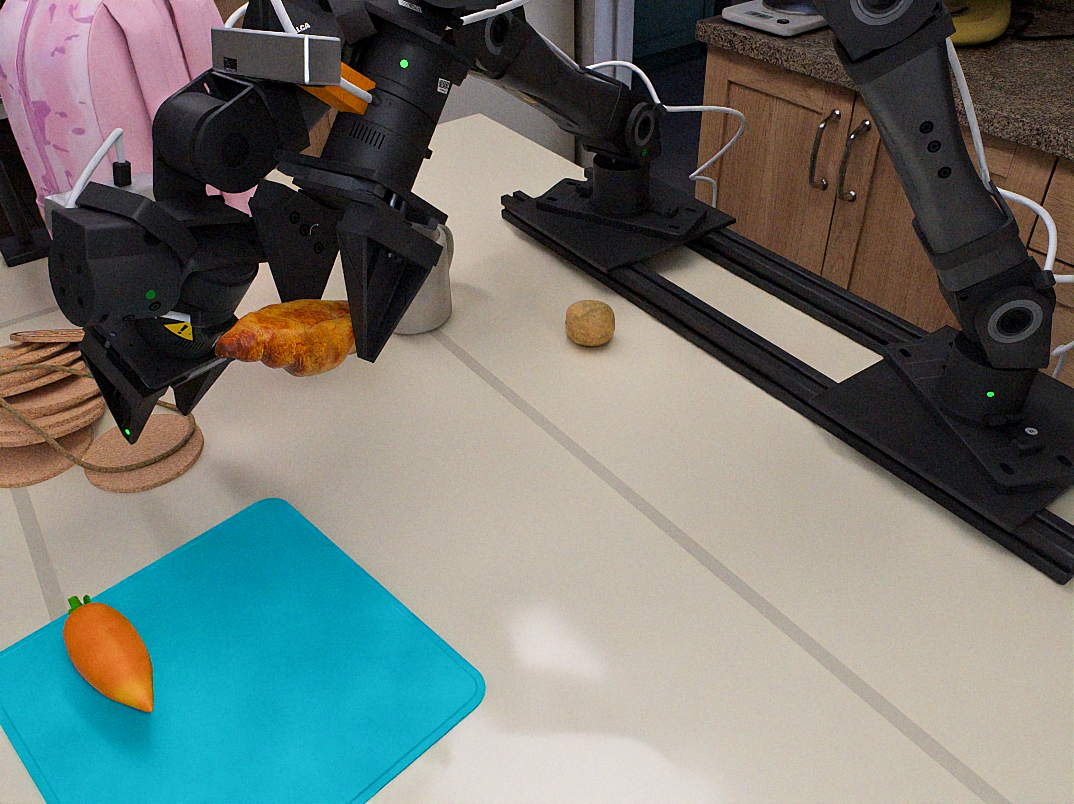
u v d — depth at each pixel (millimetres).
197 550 695
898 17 521
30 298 1005
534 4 2691
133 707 559
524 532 703
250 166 610
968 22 1505
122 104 837
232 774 549
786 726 566
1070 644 608
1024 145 1304
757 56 1604
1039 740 553
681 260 1030
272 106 600
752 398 827
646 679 596
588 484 744
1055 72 1412
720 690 587
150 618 645
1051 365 1411
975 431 711
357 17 546
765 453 767
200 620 642
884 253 1586
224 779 546
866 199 1565
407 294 589
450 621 637
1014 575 656
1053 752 547
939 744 553
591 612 640
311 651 618
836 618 630
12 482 758
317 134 2629
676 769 545
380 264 580
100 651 573
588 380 856
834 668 598
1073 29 1580
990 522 680
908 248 1542
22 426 777
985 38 1500
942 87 556
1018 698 577
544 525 708
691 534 696
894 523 699
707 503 722
